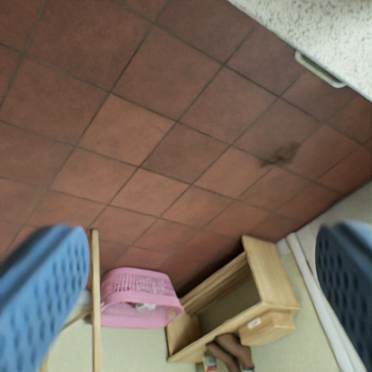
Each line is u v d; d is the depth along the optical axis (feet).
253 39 4.387
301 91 5.104
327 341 6.825
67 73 4.309
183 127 5.224
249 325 7.202
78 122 4.854
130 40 4.137
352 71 1.185
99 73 4.375
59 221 6.350
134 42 4.162
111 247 7.243
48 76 4.299
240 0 0.952
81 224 6.520
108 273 7.857
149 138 5.271
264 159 6.043
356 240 0.260
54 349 7.329
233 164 6.005
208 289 8.535
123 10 3.885
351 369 6.356
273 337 7.210
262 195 6.794
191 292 8.526
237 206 6.924
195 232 7.357
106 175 5.693
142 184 5.994
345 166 6.556
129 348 8.238
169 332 8.798
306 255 7.628
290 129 5.623
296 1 0.980
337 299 0.264
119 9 3.871
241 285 8.802
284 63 4.714
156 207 6.521
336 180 6.830
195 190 6.347
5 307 0.199
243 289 8.720
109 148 5.286
